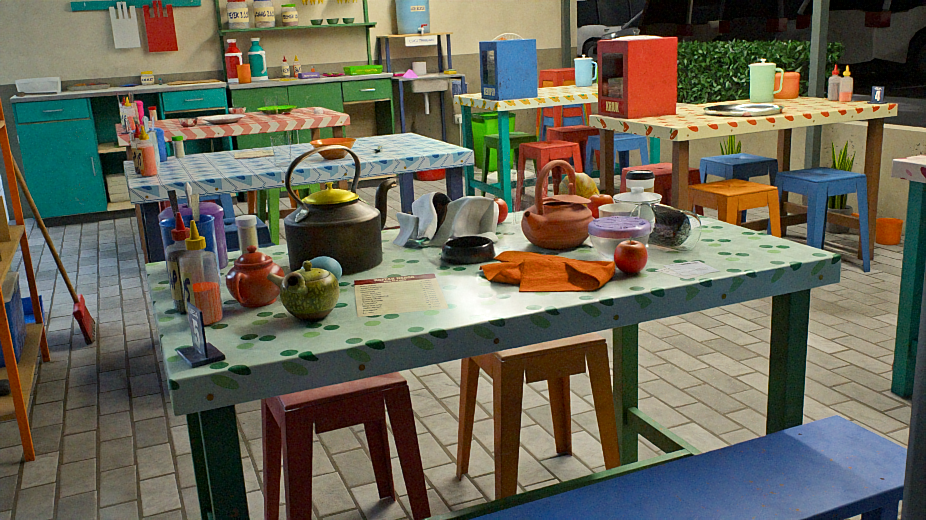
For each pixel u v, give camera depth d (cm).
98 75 617.4
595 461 239.2
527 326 137.4
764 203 366.1
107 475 245.7
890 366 291.5
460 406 228.0
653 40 382.0
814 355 303.5
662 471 146.1
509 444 201.3
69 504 231.2
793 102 418.7
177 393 118.4
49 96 563.2
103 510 227.6
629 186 194.0
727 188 370.2
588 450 245.5
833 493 136.8
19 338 297.9
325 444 257.6
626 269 153.6
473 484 231.0
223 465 127.1
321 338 130.7
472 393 228.8
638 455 241.3
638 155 671.1
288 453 178.9
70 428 277.4
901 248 429.7
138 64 625.7
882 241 436.7
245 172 293.5
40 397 303.2
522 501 186.8
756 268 154.3
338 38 675.9
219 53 645.0
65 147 574.8
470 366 226.0
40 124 566.0
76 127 574.5
